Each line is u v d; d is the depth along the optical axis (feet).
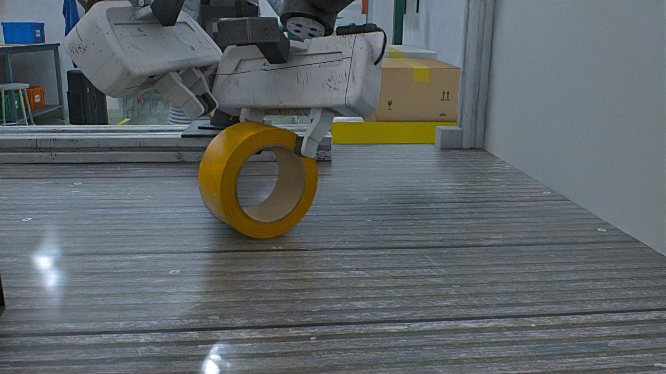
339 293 1.501
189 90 1.821
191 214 2.115
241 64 2.053
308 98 1.818
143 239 1.859
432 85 5.343
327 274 1.616
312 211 2.172
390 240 1.884
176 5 1.813
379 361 1.194
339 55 1.804
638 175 1.904
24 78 21.047
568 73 2.363
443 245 1.847
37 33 19.611
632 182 1.938
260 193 2.397
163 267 1.645
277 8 12.169
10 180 2.540
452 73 5.328
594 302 1.465
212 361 1.184
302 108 1.947
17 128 3.079
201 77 1.939
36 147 2.840
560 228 2.020
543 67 2.588
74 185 2.475
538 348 1.248
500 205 2.280
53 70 21.063
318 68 1.829
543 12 2.577
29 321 1.327
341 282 1.567
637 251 1.813
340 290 1.518
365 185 2.544
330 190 2.457
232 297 1.469
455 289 1.533
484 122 3.329
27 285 1.512
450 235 1.938
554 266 1.690
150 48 1.721
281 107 1.900
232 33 1.715
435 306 1.437
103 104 17.884
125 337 1.268
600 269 1.672
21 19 20.502
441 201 2.322
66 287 1.506
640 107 1.888
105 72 1.568
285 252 1.771
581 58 2.258
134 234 1.902
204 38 2.093
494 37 3.172
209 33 2.836
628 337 1.295
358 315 1.387
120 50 1.560
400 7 11.592
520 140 2.850
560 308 1.432
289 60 1.923
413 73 5.303
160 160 2.916
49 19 20.586
